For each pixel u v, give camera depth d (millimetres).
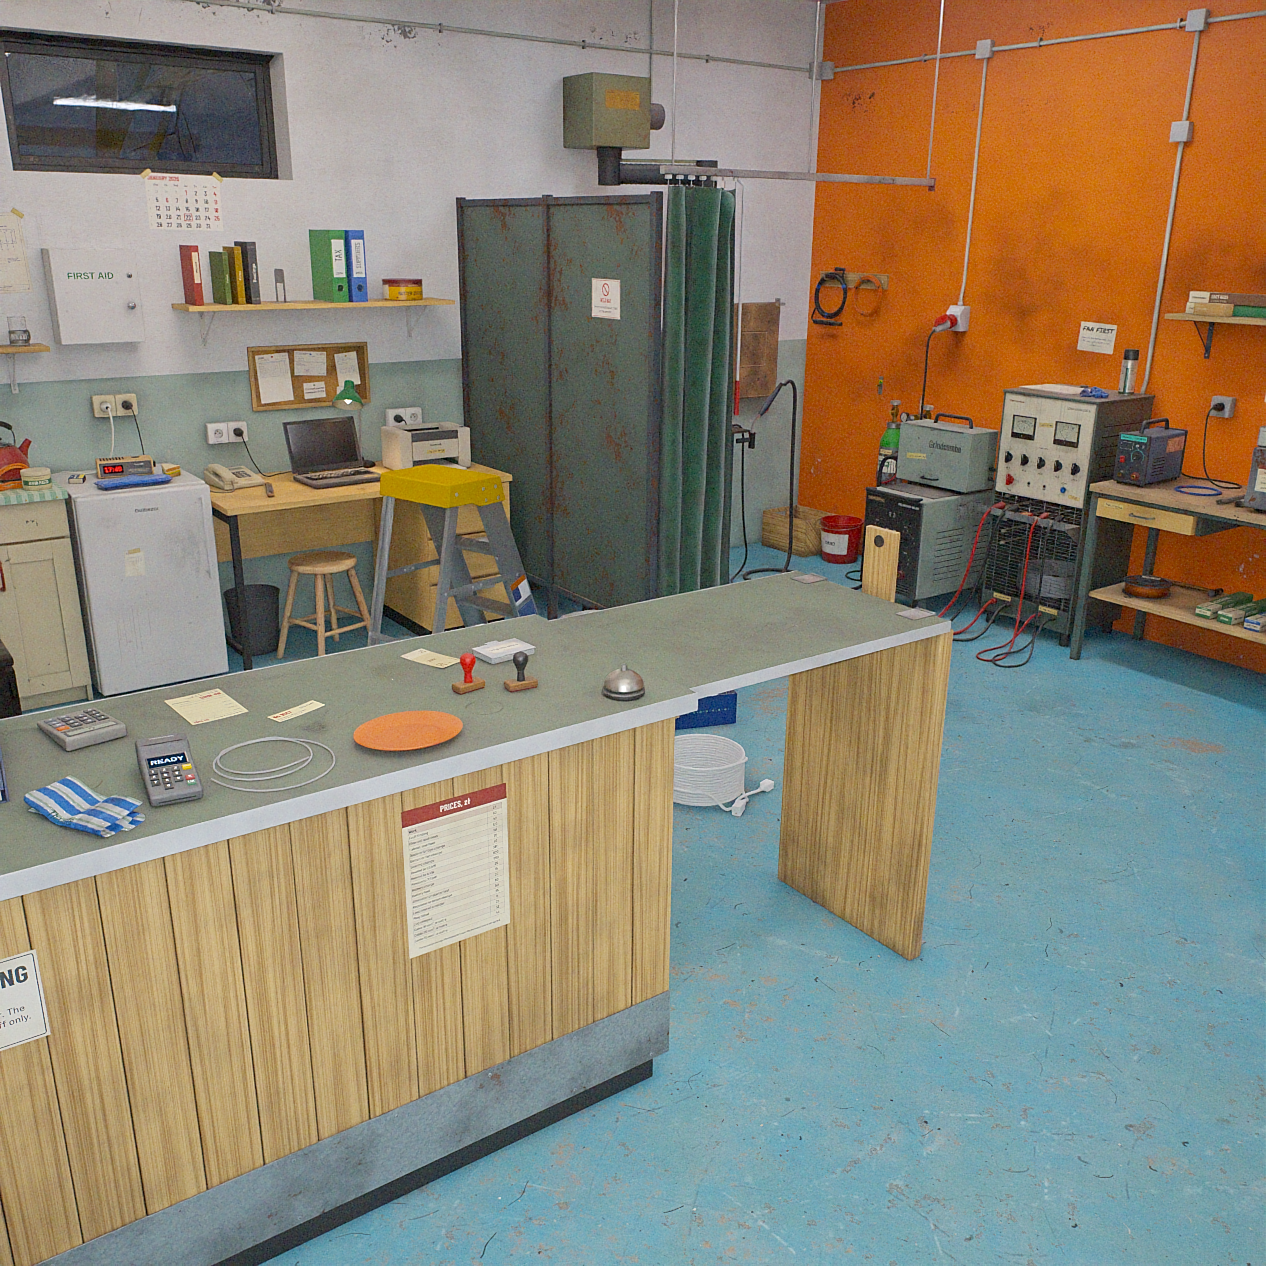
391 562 5667
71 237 4722
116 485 4603
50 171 4766
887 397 6710
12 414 4768
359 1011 2142
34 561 4524
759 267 6783
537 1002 2392
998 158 5853
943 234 6200
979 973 3089
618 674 2311
